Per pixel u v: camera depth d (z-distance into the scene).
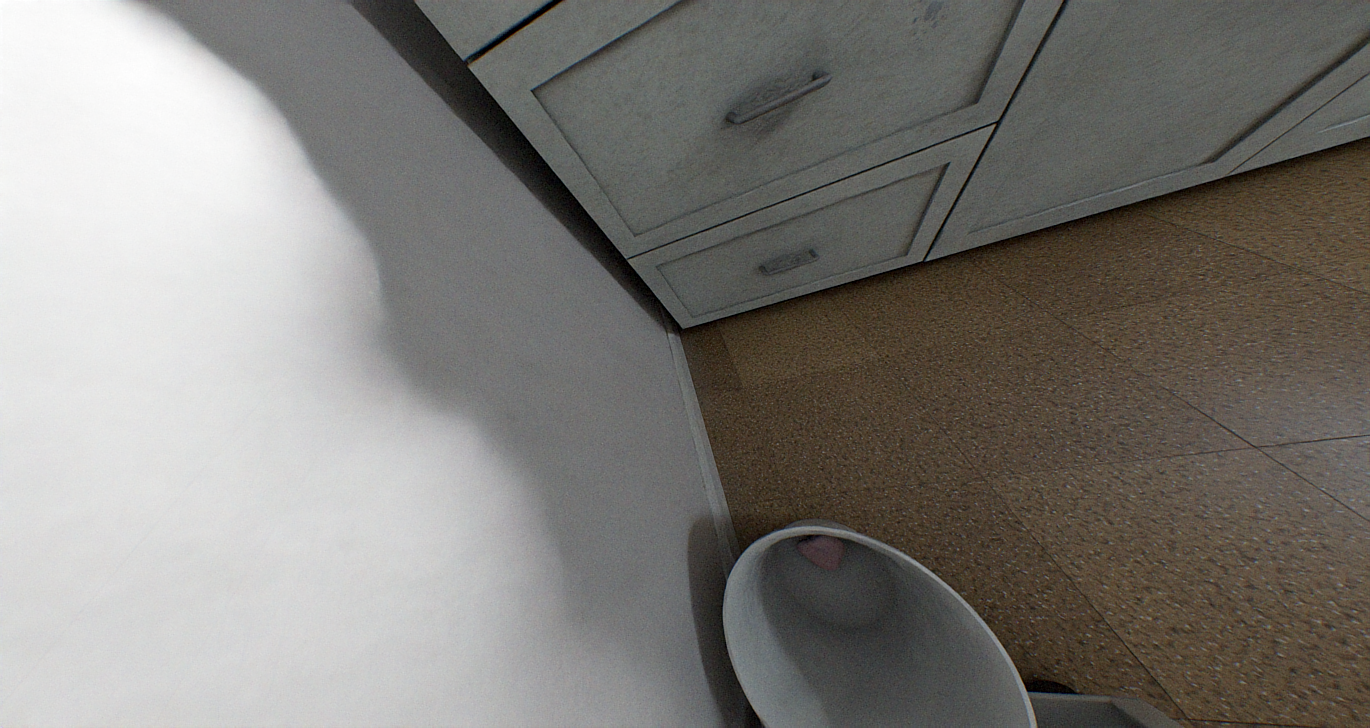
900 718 0.270
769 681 0.280
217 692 0.082
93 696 0.069
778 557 0.498
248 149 0.140
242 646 0.088
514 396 0.223
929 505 0.472
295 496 0.109
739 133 0.356
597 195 0.402
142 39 0.123
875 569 0.449
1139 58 0.332
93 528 0.077
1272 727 0.291
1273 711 0.295
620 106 0.318
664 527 0.345
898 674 0.318
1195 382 0.442
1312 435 0.378
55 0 0.107
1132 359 0.482
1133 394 0.459
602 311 0.452
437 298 0.199
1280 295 0.461
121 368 0.089
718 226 0.474
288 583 0.100
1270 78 0.368
